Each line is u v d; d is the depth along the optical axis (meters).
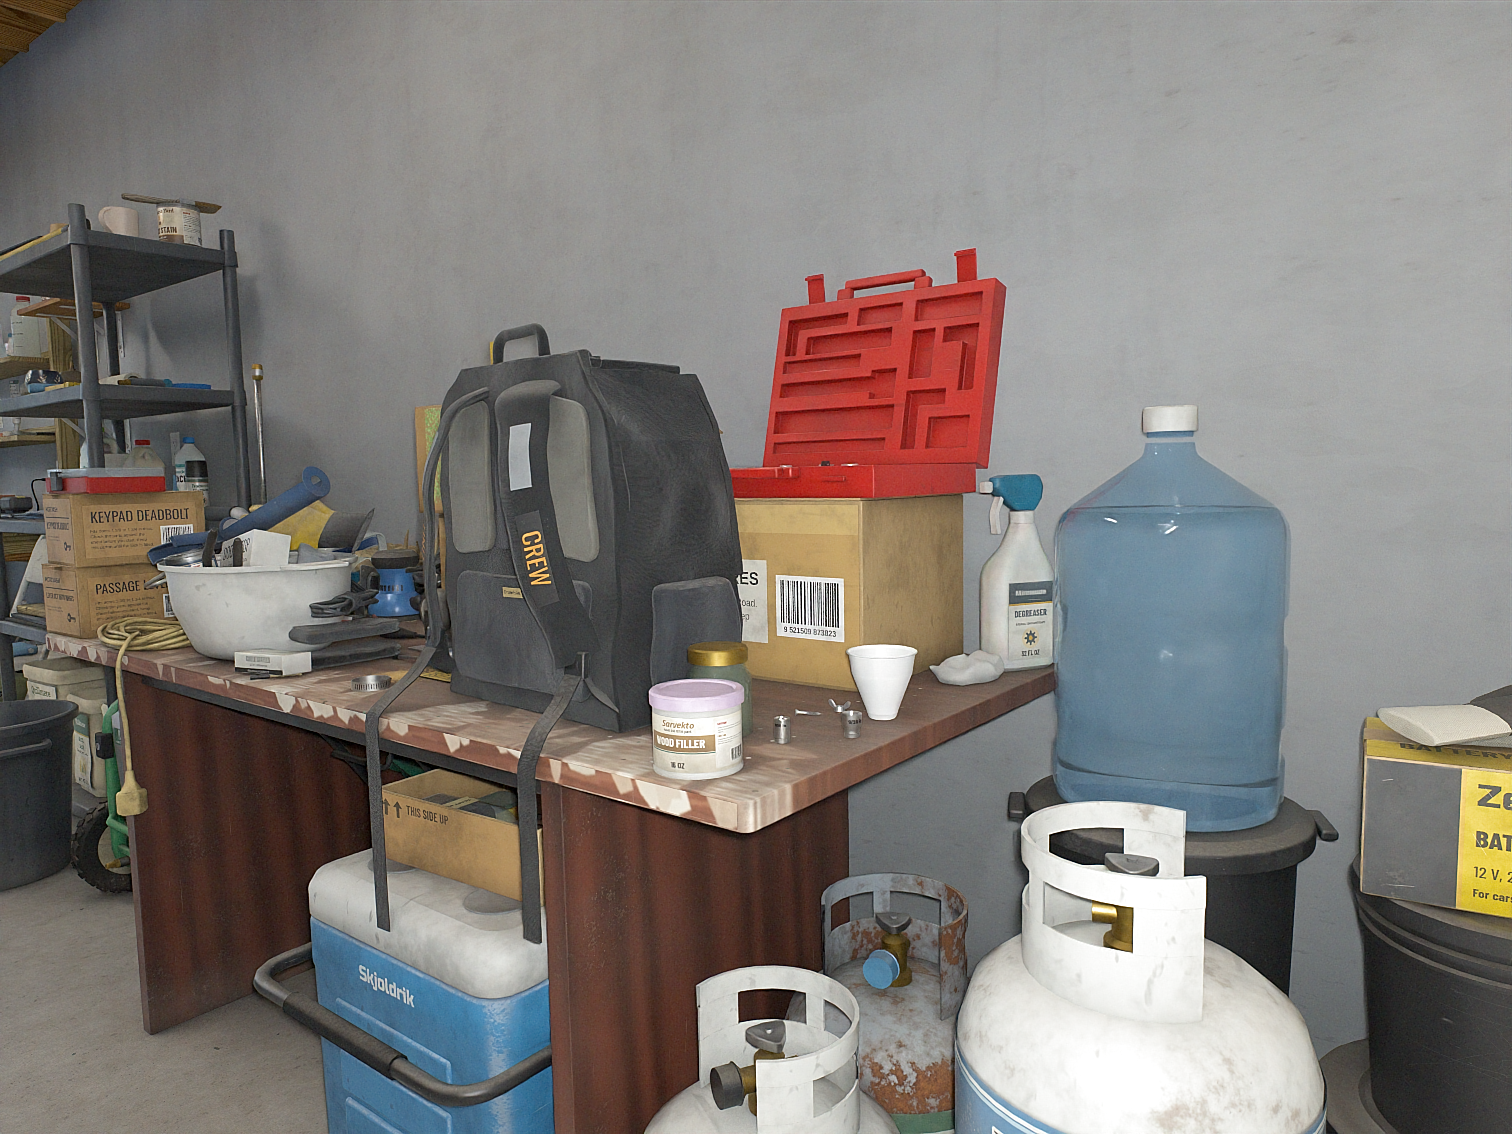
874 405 1.638
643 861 1.191
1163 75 1.403
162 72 3.287
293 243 2.872
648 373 1.177
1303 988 1.390
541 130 2.194
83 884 2.606
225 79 3.035
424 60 2.428
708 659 1.083
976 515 1.634
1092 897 0.830
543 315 2.241
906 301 1.627
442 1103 1.099
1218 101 1.363
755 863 1.364
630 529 1.115
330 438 2.836
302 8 2.740
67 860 2.730
